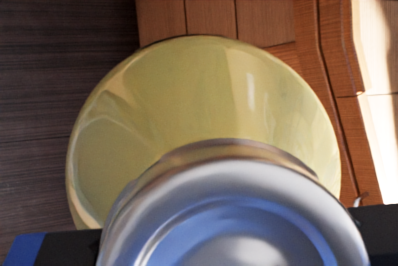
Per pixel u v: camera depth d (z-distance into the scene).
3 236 1.439
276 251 0.083
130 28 1.531
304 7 0.967
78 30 1.460
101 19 1.486
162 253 0.081
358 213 0.101
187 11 1.285
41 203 1.477
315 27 0.958
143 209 0.077
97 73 1.502
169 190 0.077
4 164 1.415
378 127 0.985
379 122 0.985
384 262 0.092
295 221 0.081
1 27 1.364
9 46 1.380
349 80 0.944
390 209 0.101
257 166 0.078
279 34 1.062
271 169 0.078
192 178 0.077
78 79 1.479
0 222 1.431
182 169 0.077
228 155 0.079
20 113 1.416
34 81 1.422
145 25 1.445
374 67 0.959
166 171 0.080
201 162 0.078
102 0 1.480
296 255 0.083
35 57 1.415
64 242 0.099
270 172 0.078
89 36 1.477
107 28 1.498
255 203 0.079
